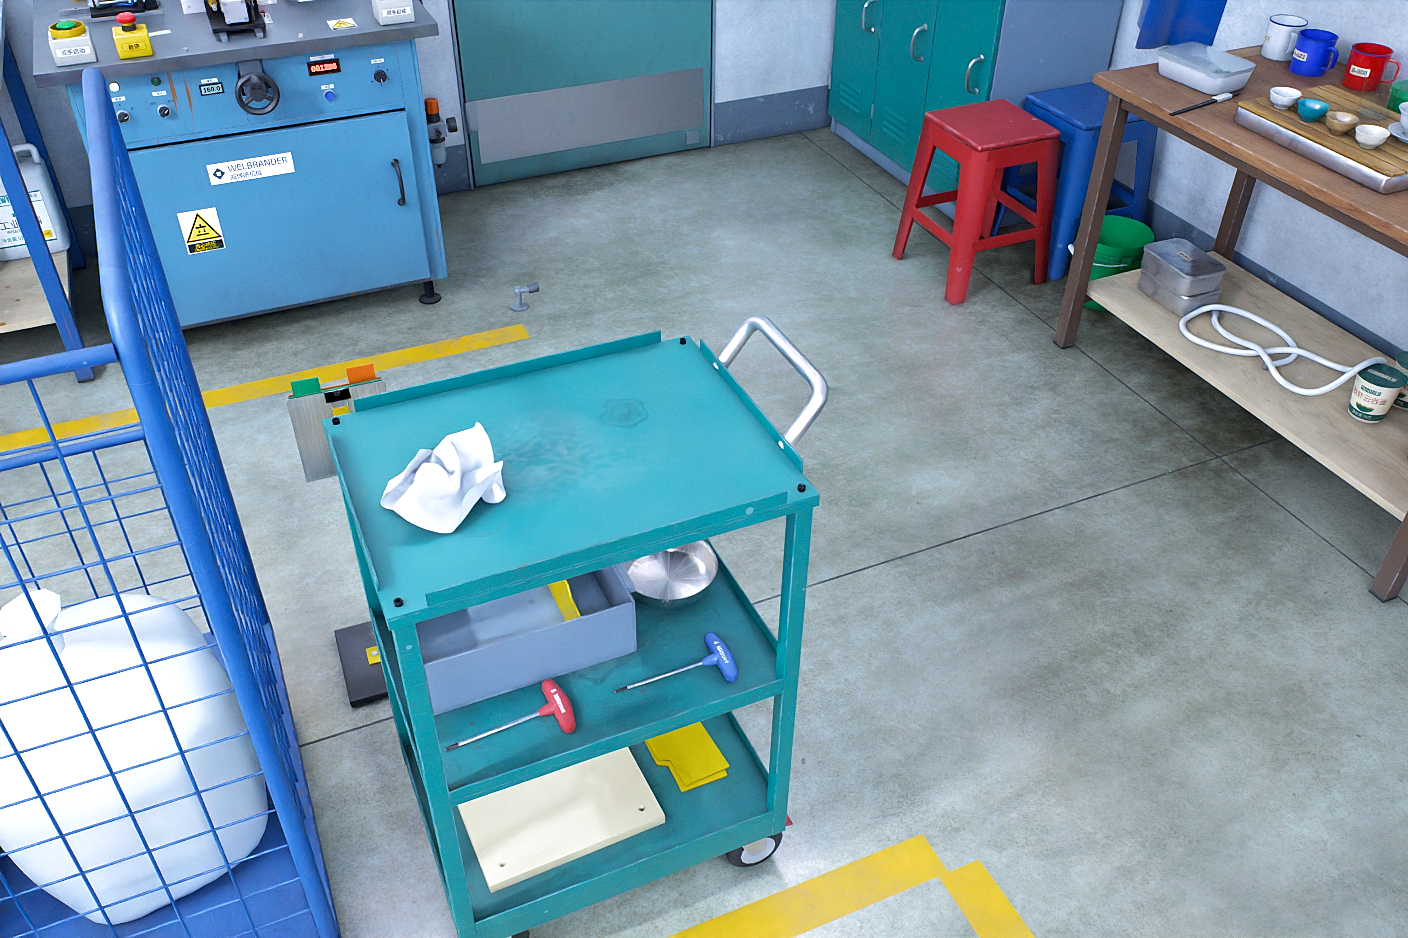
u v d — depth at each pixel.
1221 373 2.803
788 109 4.318
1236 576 2.514
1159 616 2.419
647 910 1.896
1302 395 2.732
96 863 1.562
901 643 2.357
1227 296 3.089
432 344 3.222
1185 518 2.663
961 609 2.433
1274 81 2.764
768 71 4.196
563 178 4.063
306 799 1.858
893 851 1.982
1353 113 2.492
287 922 1.693
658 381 1.637
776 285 3.487
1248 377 2.790
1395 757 2.141
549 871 1.759
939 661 2.320
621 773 1.878
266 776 1.439
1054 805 2.057
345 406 1.946
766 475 1.473
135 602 1.688
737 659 1.692
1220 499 2.716
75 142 3.413
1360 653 2.341
